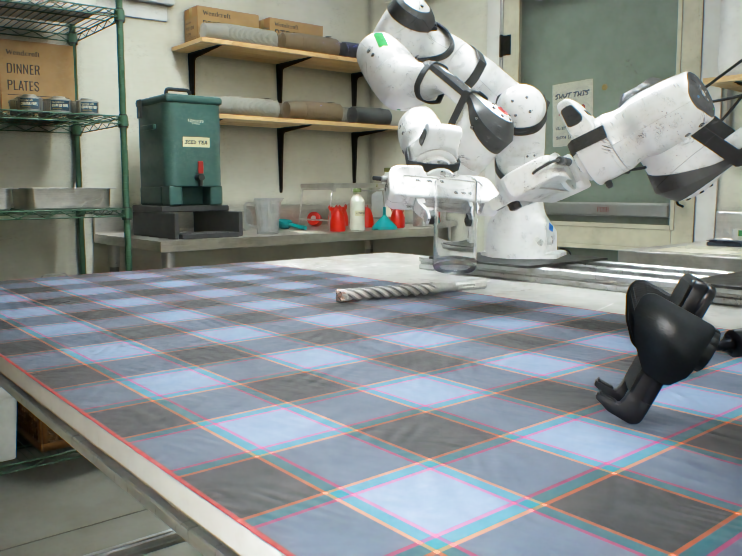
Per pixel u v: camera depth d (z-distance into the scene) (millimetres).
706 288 574
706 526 417
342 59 3613
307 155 3896
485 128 1330
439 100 1509
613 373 769
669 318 561
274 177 3778
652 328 566
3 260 2980
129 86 3247
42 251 3076
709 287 575
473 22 3510
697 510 438
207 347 904
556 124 3326
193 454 537
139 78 3273
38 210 2521
